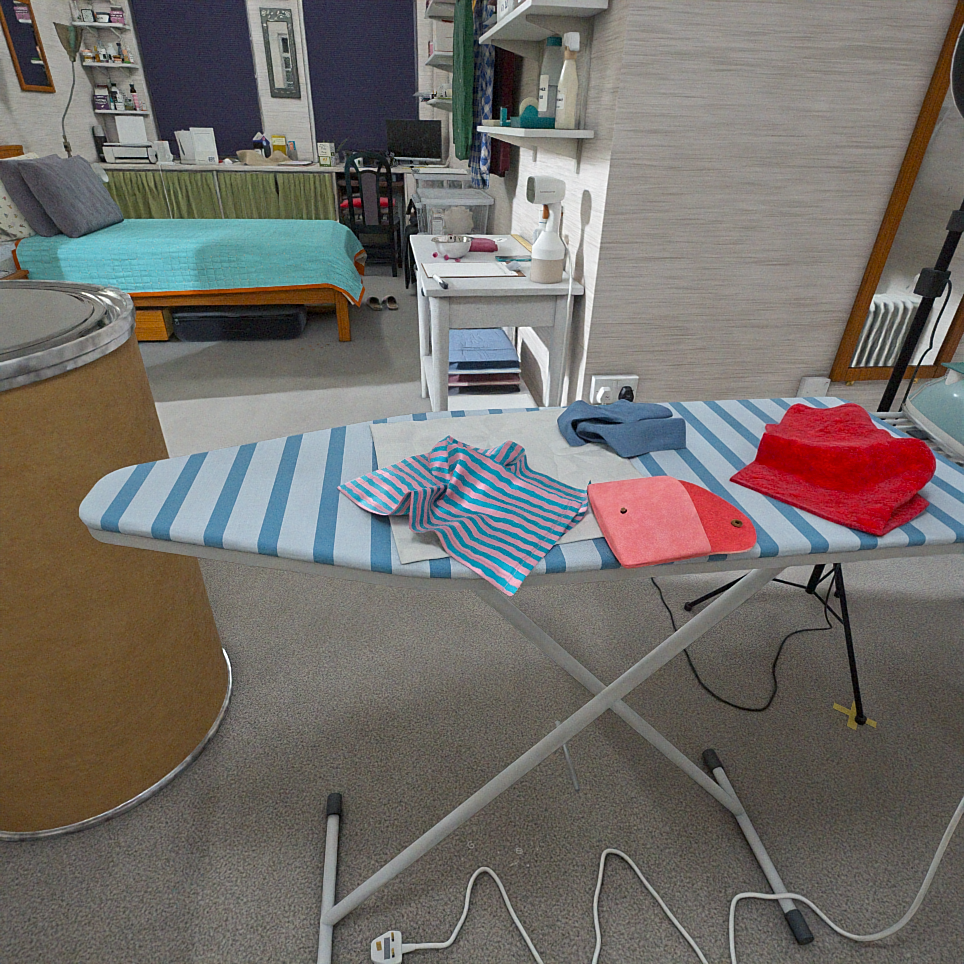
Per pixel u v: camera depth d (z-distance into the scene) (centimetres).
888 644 161.2
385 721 137.3
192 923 102.2
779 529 56.7
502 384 241.9
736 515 57.9
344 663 151.6
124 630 104.6
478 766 128.2
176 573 115.0
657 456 68.7
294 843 113.8
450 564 51.2
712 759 127.9
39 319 94.2
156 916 103.0
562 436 72.3
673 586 179.7
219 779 124.5
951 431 73.7
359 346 363.0
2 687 94.9
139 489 60.3
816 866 112.2
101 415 91.9
